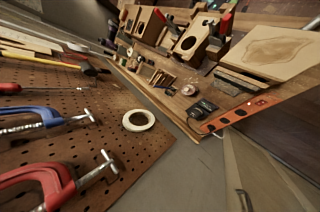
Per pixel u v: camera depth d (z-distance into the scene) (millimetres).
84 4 1351
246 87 237
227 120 315
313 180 719
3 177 89
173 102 498
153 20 397
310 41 148
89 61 587
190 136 382
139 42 576
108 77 509
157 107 516
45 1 1164
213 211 198
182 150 314
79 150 164
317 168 701
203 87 387
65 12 1316
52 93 243
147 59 591
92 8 1424
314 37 145
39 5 1163
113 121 258
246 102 279
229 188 287
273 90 262
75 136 181
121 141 217
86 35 1639
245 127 950
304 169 741
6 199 98
